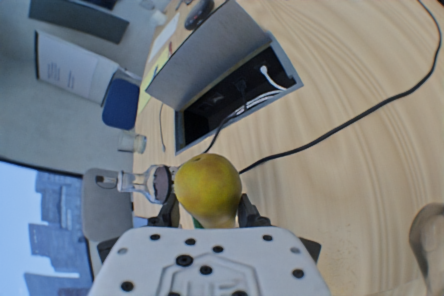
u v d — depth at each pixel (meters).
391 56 0.099
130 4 0.949
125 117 1.204
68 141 1.241
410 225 0.067
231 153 0.265
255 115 0.244
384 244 0.084
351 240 0.115
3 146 0.624
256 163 0.222
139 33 1.264
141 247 0.062
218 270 0.053
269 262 0.055
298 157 0.186
